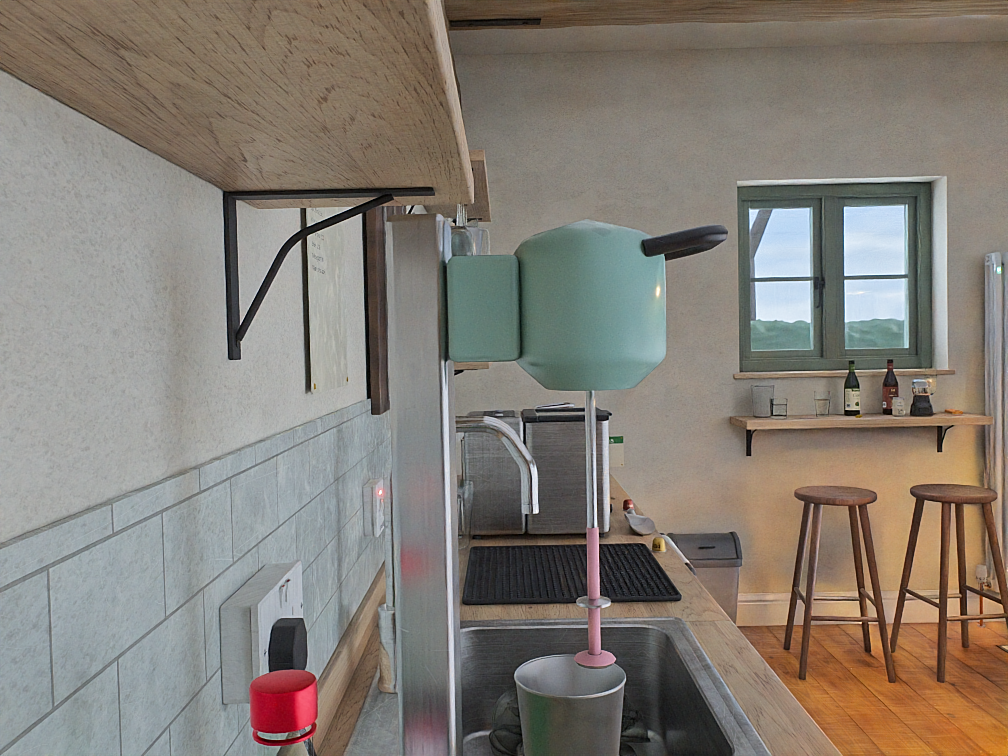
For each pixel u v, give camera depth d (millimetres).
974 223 4148
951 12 3259
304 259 1082
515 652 1437
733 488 4203
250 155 627
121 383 558
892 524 4201
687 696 1235
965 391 4176
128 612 543
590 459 589
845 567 4210
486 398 4200
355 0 351
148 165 608
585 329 538
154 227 617
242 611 711
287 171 687
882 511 4199
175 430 648
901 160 4142
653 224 4164
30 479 449
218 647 709
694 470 4202
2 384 426
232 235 779
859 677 3538
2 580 409
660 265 561
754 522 4207
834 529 4204
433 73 448
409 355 578
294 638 734
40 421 460
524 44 4022
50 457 469
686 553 3937
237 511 767
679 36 3960
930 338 4318
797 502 4202
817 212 4325
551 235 551
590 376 550
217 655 706
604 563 1808
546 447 2074
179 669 625
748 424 3892
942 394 4177
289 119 531
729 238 4163
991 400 4079
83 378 508
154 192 618
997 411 4039
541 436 2073
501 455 2076
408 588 583
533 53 4143
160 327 624
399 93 482
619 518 2312
